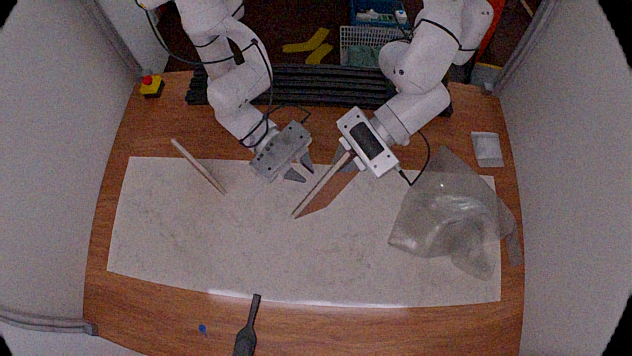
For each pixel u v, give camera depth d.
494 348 0.662
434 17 0.363
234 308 0.746
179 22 2.213
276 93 0.933
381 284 0.755
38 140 0.563
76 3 0.572
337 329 0.719
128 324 0.725
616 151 0.354
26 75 0.458
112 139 0.934
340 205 0.834
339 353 0.696
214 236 0.815
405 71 0.403
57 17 0.509
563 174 0.590
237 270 0.781
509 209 0.807
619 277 0.283
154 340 0.710
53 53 0.551
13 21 0.286
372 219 0.817
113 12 1.214
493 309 0.706
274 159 0.583
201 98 0.926
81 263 0.763
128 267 0.786
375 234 0.802
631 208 0.281
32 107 0.516
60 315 0.610
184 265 0.788
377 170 0.523
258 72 0.557
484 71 1.920
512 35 2.093
